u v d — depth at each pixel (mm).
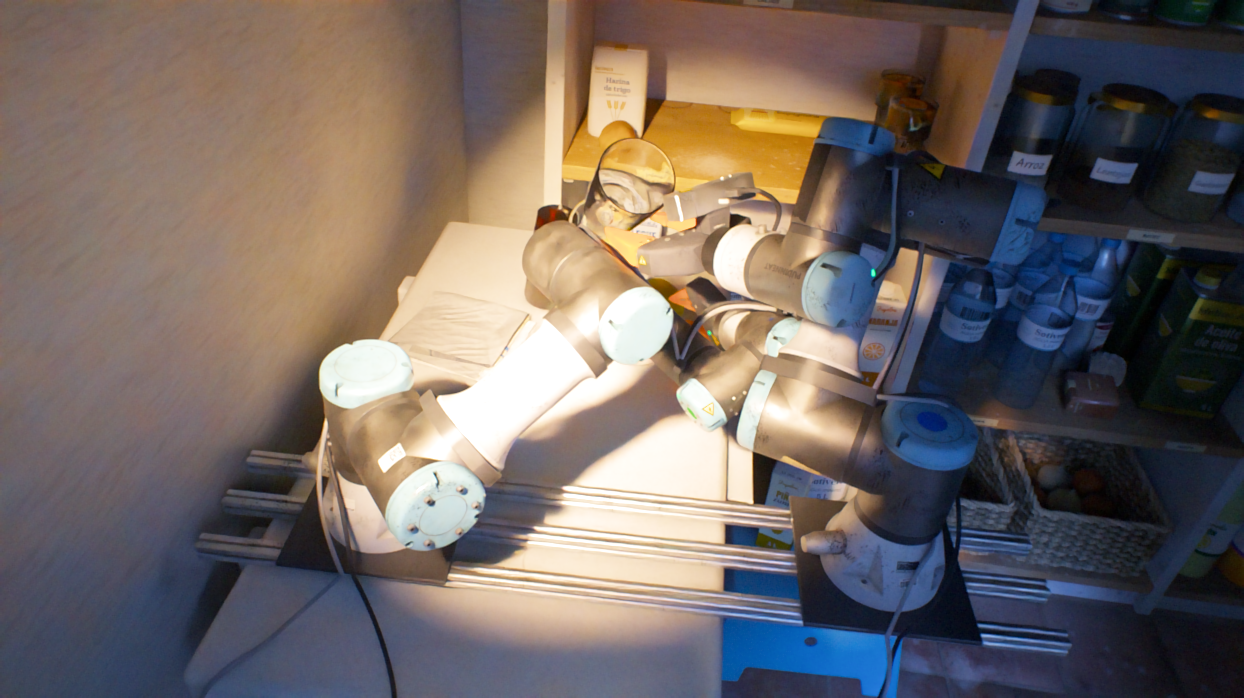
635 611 914
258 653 850
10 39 637
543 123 1908
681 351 984
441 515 769
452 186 1894
